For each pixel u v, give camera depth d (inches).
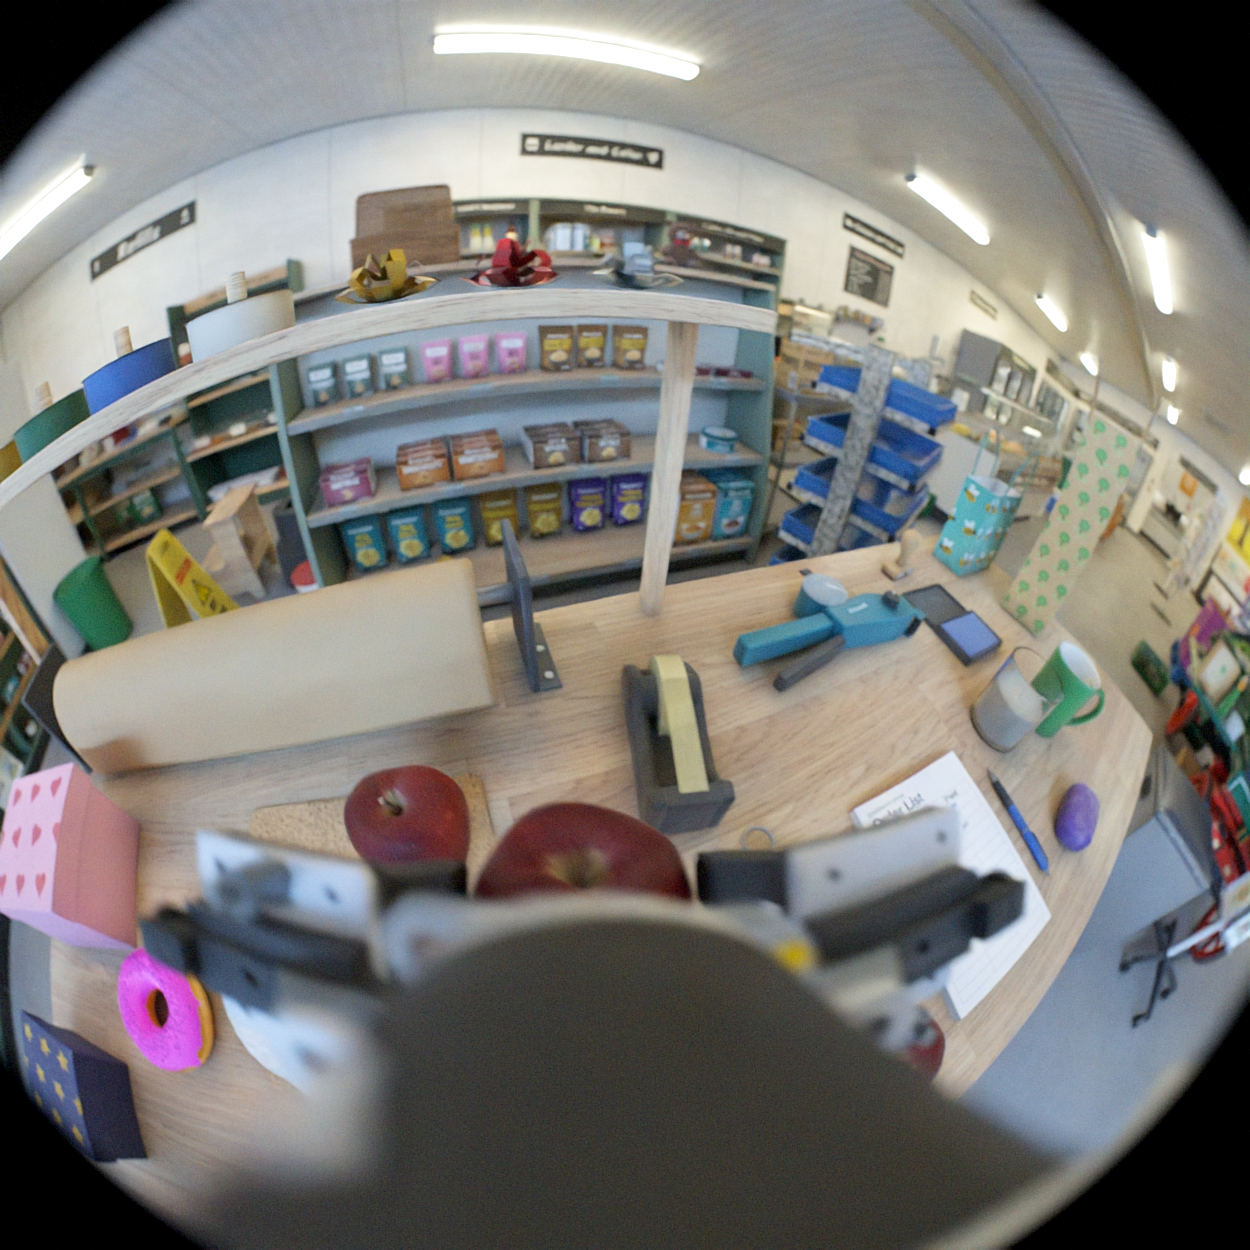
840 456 44.59
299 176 57.11
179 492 100.69
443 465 56.37
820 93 39.84
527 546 76.16
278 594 72.31
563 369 59.97
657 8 20.62
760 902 3.81
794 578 21.10
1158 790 15.40
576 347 62.01
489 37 27.74
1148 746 11.02
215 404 90.54
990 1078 14.02
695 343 11.22
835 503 47.90
